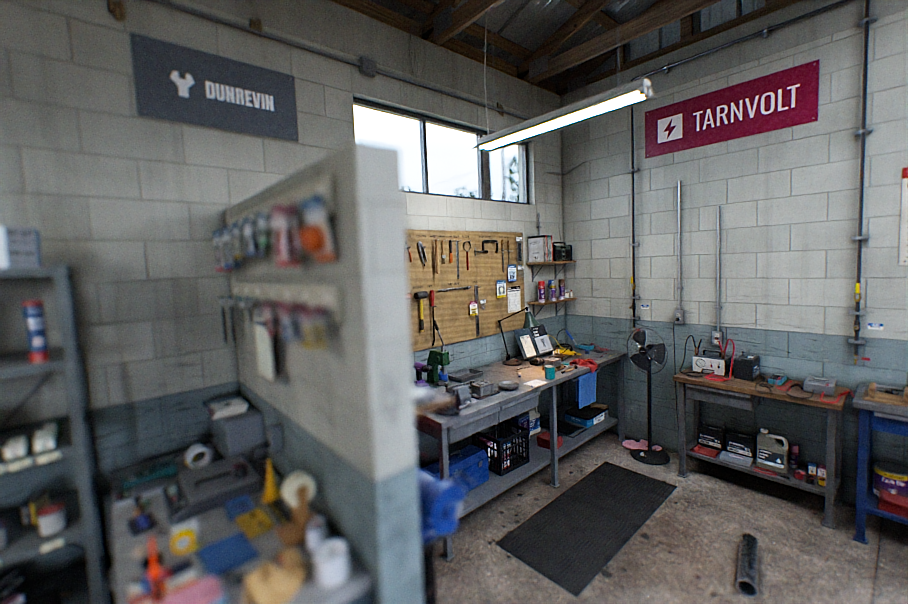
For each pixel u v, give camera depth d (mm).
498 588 2283
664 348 3457
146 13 2025
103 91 1927
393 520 1231
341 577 1221
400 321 1228
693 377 3234
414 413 1303
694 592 2200
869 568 2312
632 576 2327
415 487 1283
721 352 3248
